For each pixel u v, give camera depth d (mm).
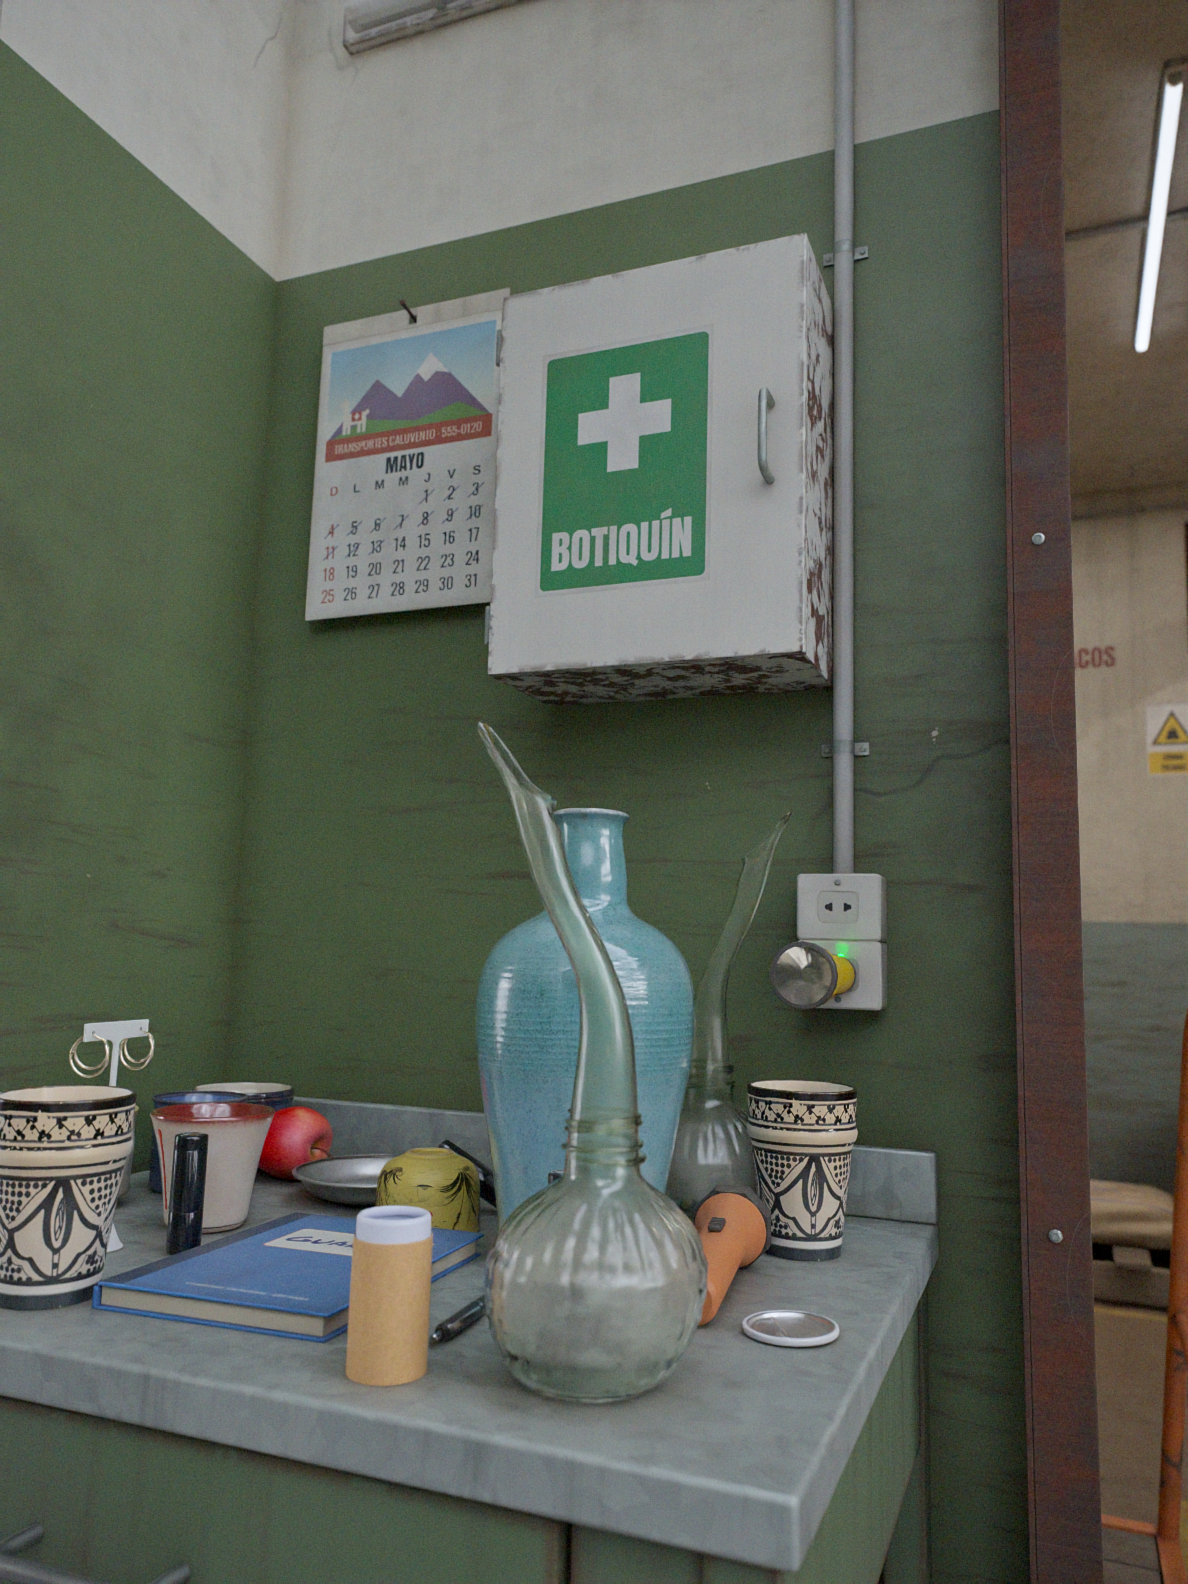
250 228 1386
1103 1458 2404
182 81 1285
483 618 1256
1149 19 2457
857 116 1168
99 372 1161
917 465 1098
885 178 1148
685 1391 592
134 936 1185
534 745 1212
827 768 1092
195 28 1307
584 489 1068
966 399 1089
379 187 1389
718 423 1026
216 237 1329
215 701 1306
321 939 1280
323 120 1436
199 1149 837
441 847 1238
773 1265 842
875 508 1108
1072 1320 863
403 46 1403
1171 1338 1648
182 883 1251
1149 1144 4474
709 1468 504
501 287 1304
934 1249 962
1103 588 4804
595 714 1190
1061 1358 862
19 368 1072
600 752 1182
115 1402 611
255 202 1396
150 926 1206
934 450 1094
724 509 1013
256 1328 667
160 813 1223
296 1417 570
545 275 1284
